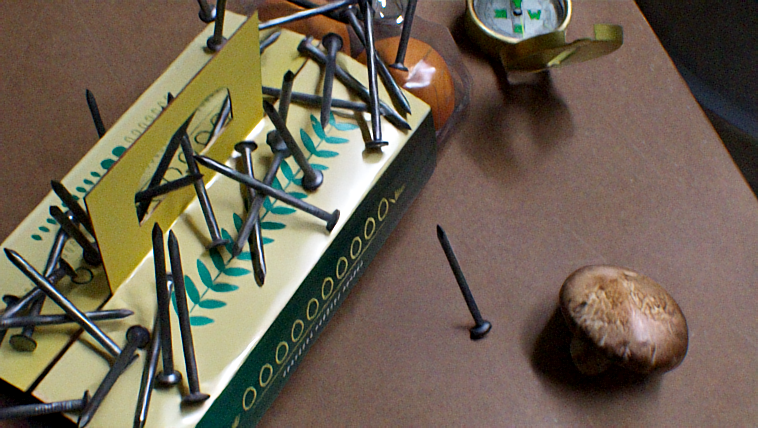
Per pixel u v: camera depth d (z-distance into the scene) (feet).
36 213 1.193
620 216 1.472
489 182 1.499
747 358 1.356
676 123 1.566
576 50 1.441
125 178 1.027
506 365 1.342
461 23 1.666
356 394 1.315
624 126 1.561
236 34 1.096
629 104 1.584
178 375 1.067
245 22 1.104
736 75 4.167
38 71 1.590
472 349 1.354
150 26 1.646
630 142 1.544
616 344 1.244
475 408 1.309
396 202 1.296
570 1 1.624
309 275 1.164
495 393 1.321
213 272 1.144
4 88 1.571
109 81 1.583
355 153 1.245
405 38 1.294
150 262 1.140
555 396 1.321
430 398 1.315
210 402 1.074
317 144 1.243
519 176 1.506
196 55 1.325
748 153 4.379
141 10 1.664
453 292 1.399
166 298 1.030
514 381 1.330
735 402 1.322
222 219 1.177
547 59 1.466
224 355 1.100
